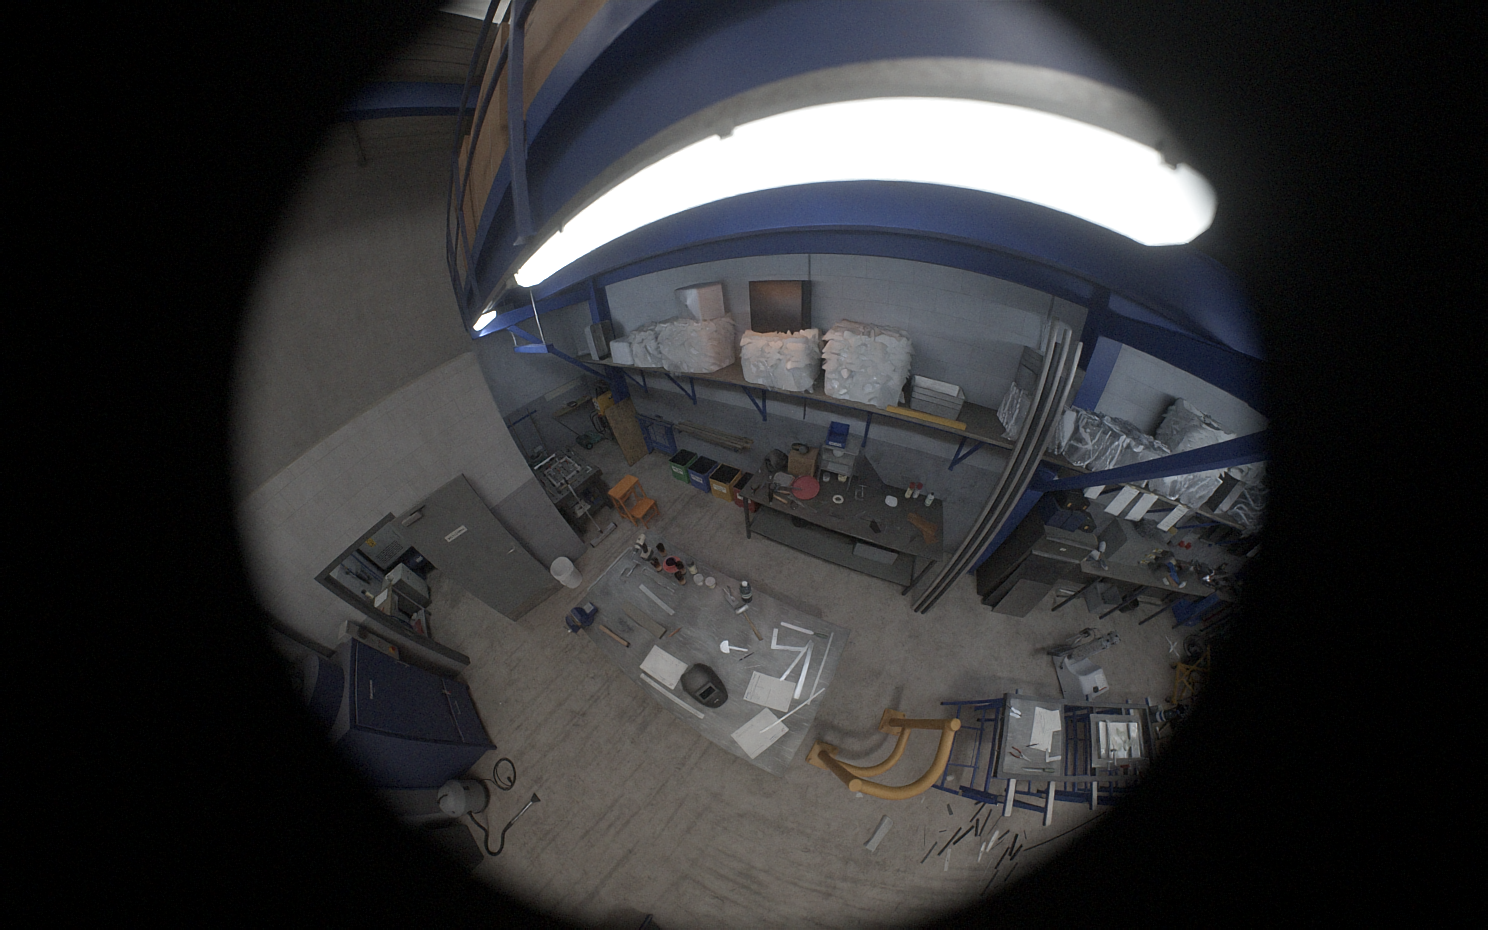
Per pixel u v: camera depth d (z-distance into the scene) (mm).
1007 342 1371
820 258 1873
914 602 2215
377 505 749
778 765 735
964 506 2247
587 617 1469
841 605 2367
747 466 3761
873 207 764
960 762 688
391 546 1438
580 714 1291
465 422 1489
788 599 2505
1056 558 1272
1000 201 469
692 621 1599
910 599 2257
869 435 2521
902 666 1661
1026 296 1112
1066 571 1245
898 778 768
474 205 813
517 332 2438
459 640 1460
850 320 2046
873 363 1615
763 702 1094
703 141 206
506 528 1963
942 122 96
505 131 359
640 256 1408
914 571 2328
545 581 2275
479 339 2873
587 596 1694
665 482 4211
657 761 1055
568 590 2481
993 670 1276
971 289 1360
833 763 824
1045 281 920
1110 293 560
